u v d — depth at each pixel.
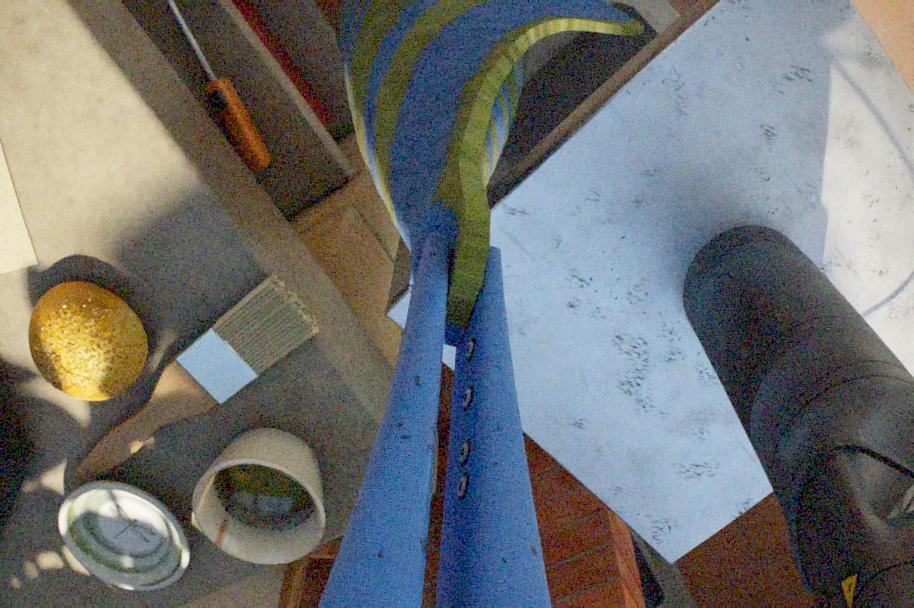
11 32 0.329
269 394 0.459
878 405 0.271
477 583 0.084
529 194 0.434
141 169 0.378
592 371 0.502
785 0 0.337
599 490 0.560
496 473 0.092
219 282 0.417
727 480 0.545
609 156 0.414
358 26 0.297
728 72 0.372
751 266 0.389
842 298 0.349
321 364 0.444
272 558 0.478
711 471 0.541
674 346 0.484
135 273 0.416
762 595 1.700
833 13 0.335
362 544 0.083
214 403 0.451
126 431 0.470
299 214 0.816
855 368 0.290
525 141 0.853
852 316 0.329
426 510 0.088
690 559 1.647
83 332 0.403
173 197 0.387
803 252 0.432
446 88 0.171
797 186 0.407
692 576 1.677
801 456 0.283
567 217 0.440
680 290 0.460
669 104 0.390
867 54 0.346
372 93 0.221
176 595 0.572
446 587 0.094
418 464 0.090
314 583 1.353
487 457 0.093
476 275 0.112
